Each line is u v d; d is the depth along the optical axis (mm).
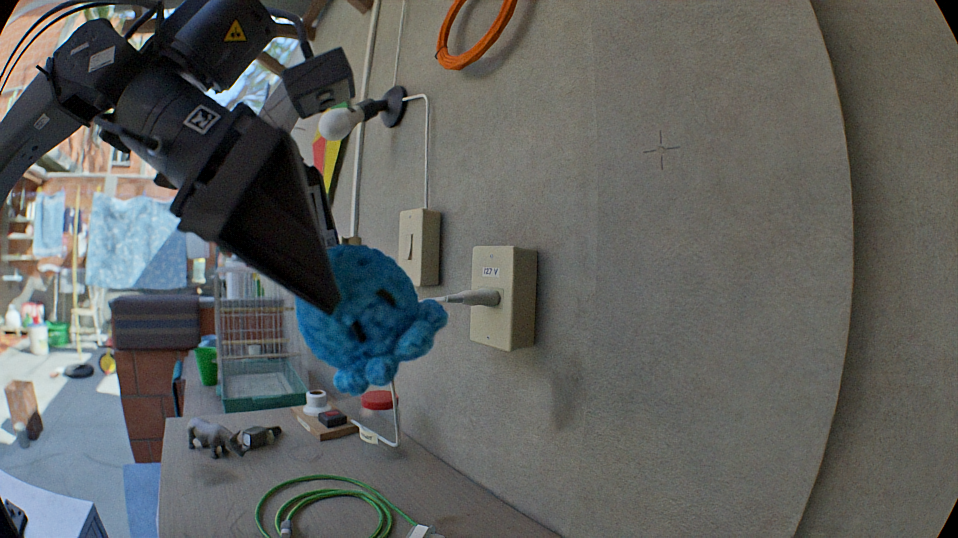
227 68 202
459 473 560
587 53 392
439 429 615
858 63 175
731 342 226
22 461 841
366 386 225
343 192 969
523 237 474
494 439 510
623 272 296
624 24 283
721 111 227
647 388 276
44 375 2004
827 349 173
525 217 471
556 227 434
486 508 466
